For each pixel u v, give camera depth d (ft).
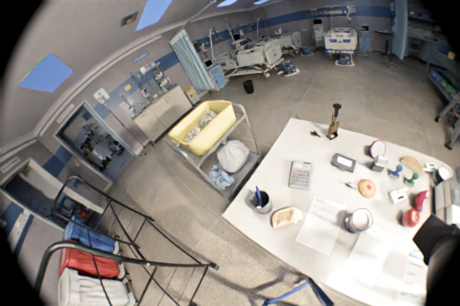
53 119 4.686
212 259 3.491
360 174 1.509
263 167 2.322
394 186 1.121
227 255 3.459
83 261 2.280
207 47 12.736
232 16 13.075
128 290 2.668
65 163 6.092
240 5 11.326
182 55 10.241
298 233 1.425
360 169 1.551
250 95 9.930
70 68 3.518
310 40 14.332
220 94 12.502
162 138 10.909
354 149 1.791
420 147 2.451
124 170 10.243
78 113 11.273
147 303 2.621
